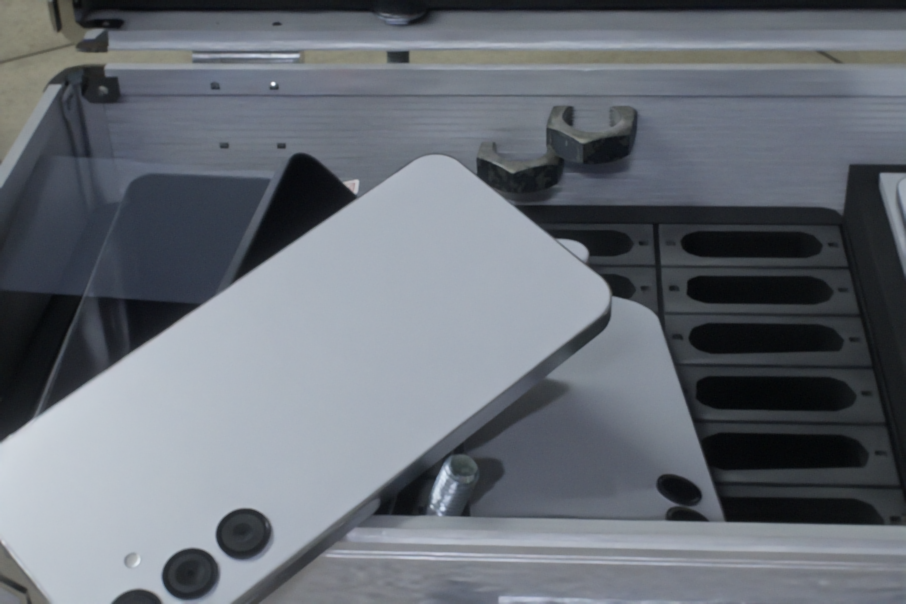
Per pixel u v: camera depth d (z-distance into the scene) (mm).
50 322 576
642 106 606
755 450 515
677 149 615
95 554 386
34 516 393
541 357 414
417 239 440
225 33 611
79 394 414
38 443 406
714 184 623
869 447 503
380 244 440
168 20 627
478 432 448
